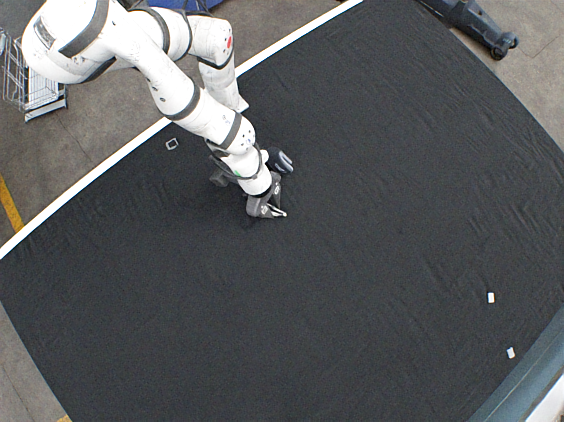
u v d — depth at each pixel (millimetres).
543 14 2061
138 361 784
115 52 301
